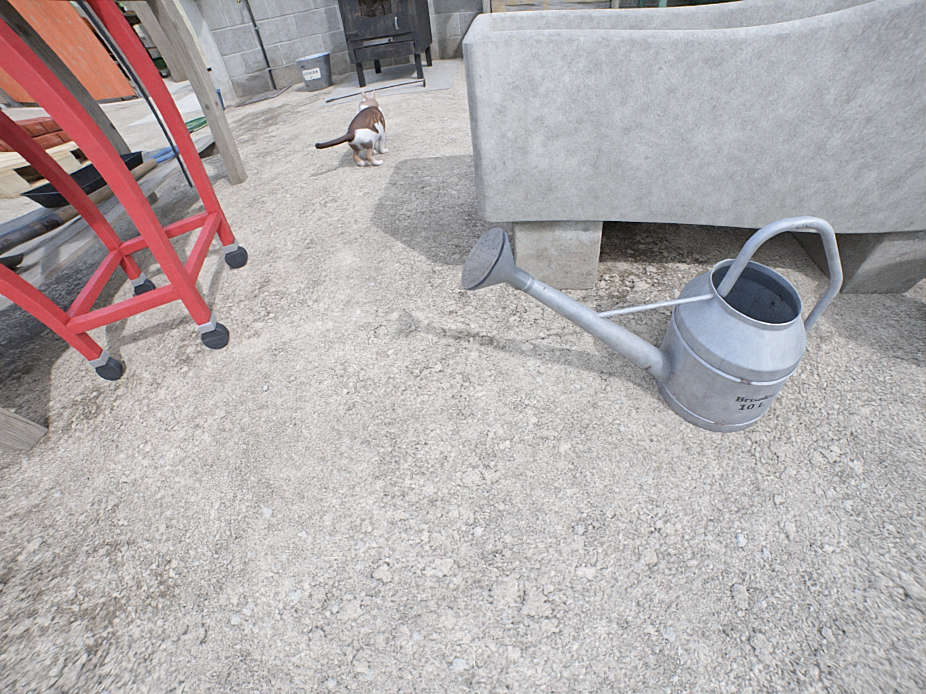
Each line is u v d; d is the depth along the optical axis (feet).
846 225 2.327
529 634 1.671
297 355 2.960
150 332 3.369
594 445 2.292
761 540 1.785
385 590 1.863
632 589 1.748
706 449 2.180
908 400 2.188
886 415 2.135
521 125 2.139
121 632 1.725
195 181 3.064
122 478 2.347
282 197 4.820
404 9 7.131
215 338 3.006
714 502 1.969
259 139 6.924
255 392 2.765
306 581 1.901
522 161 2.308
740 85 1.798
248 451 2.449
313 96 8.858
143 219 2.151
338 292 3.389
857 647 1.456
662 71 1.806
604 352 2.723
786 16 2.573
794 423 2.193
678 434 2.269
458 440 2.399
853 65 1.704
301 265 3.721
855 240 2.705
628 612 1.677
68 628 1.764
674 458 2.175
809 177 2.119
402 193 4.445
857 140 1.938
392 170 4.910
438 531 2.054
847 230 2.354
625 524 1.972
